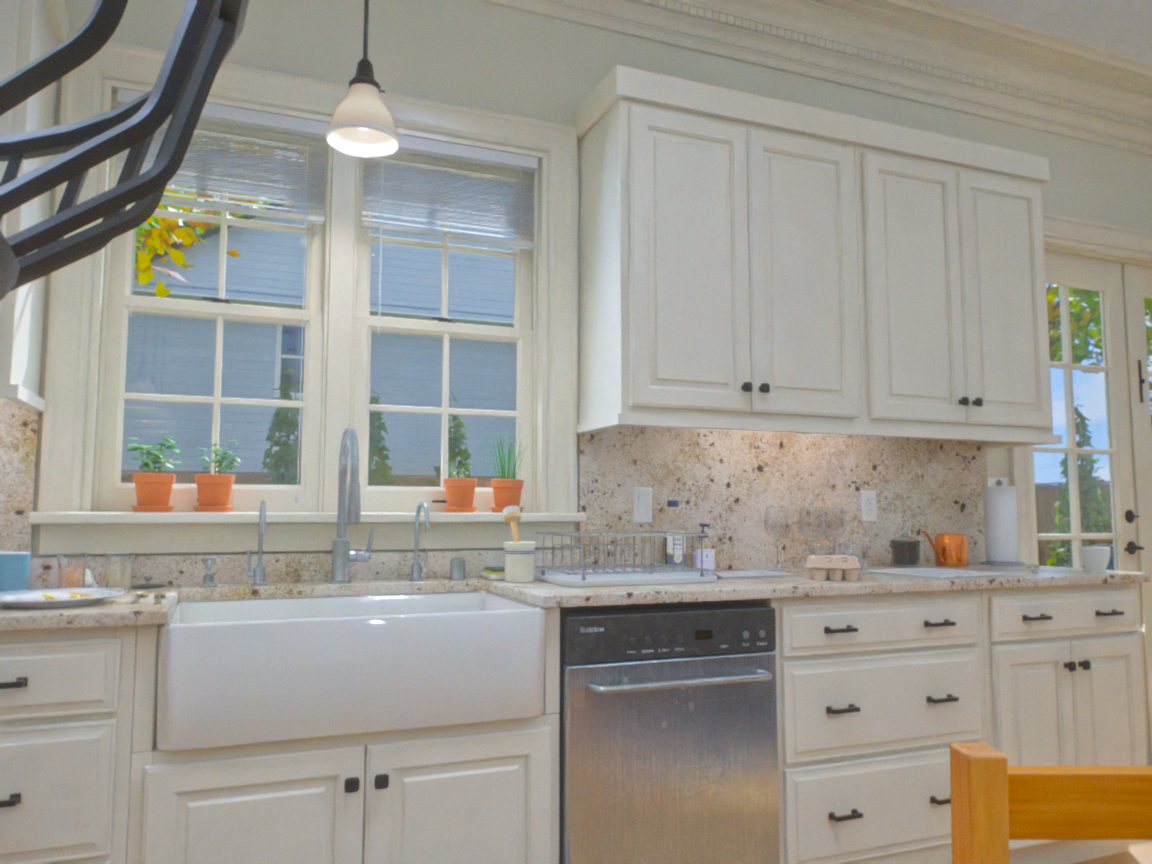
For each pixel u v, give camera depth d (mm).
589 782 2030
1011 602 2605
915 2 3159
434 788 1909
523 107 2808
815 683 2309
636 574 2649
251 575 2266
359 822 1843
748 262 2682
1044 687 2622
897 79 3406
